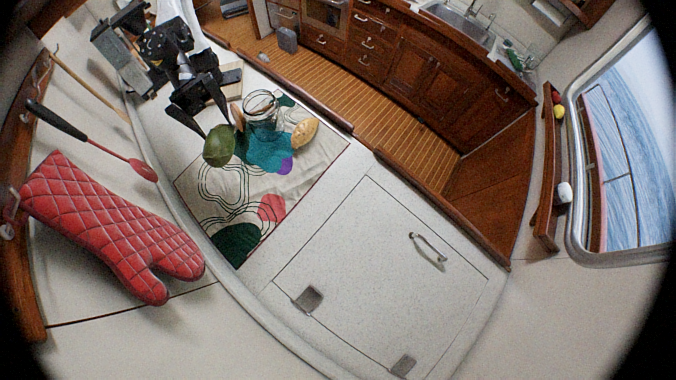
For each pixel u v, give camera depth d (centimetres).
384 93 177.9
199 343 16.4
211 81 28.1
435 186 145.4
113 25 30.2
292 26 179.2
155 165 45.0
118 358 6.4
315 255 42.7
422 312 37.7
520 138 77.0
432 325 36.2
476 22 99.3
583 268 18.5
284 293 39.0
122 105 48.3
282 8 164.7
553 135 42.2
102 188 15.5
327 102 170.6
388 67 144.5
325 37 163.9
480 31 97.6
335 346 34.4
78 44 28.3
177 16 26.3
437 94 130.1
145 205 30.3
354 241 44.3
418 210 47.7
